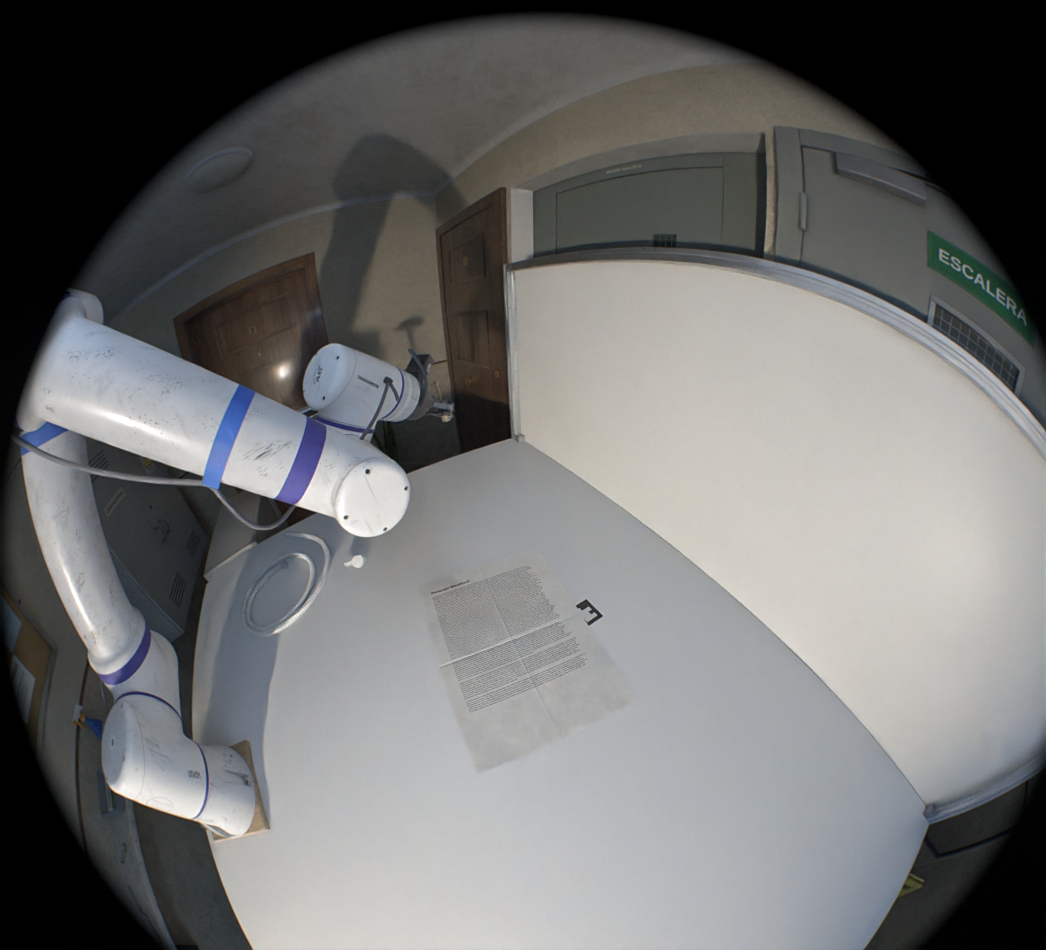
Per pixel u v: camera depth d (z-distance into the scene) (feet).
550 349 2.631
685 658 1.806
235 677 1.537
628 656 1.838
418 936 0.649
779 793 1.111
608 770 1.366
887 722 1.039
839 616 1.359
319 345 4.926
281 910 0.492
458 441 8.986
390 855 0.977
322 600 2.104
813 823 0.902
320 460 0.846
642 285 1.532
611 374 2.211
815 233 0.753
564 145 1.472
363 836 1.024
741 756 1.325
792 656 1.729
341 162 1.305
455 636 1.939
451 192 3.303
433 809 1.198
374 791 1.221
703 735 1.450
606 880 0.941
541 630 1.977
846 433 0.998
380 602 2.113
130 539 1.953
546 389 2.993
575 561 2.395
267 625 1.839
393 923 0.679
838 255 0.741
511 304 2.647
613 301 1.793
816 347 0.916
